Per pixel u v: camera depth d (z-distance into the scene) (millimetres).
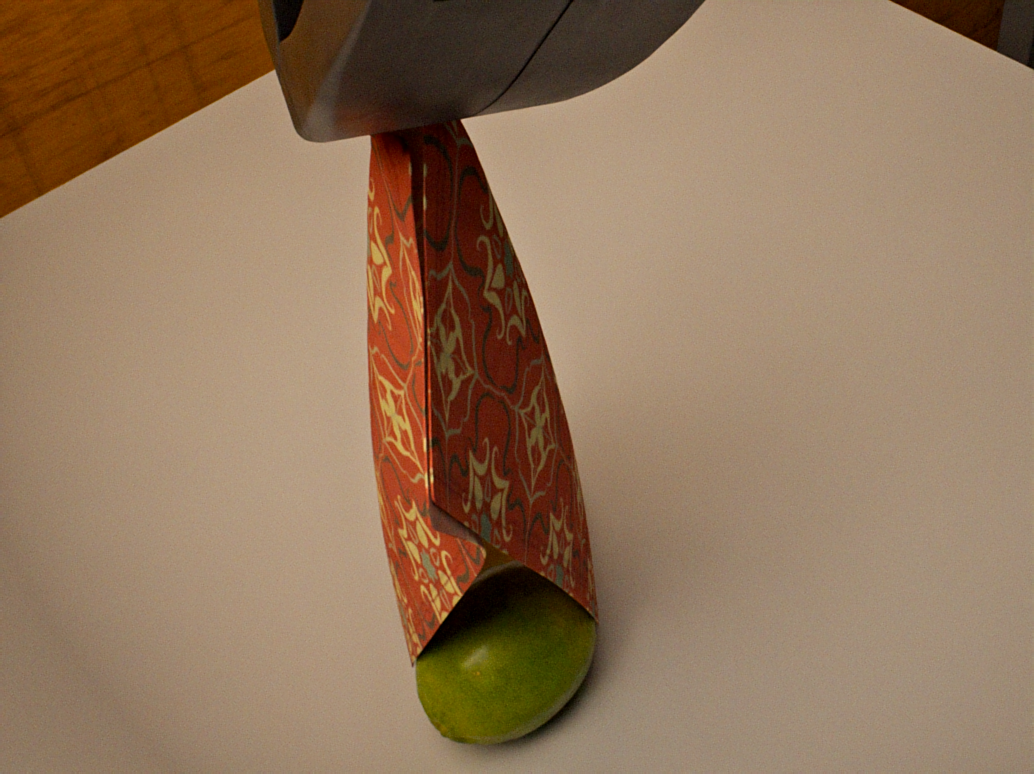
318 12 264
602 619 542
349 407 620
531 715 478
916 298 665
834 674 524
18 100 768
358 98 278
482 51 280
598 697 518
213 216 713
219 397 625
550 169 736
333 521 577
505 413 379
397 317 369
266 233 703
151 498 586
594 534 570
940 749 502
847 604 545
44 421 617
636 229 702
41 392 629
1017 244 691
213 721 513
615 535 570
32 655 534
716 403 619
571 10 277
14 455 603
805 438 605
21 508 583
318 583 555
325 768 500
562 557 430
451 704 474
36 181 800
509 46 282
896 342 644
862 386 626
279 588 554
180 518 579
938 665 526
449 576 411
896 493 583
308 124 296
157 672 528
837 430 608
